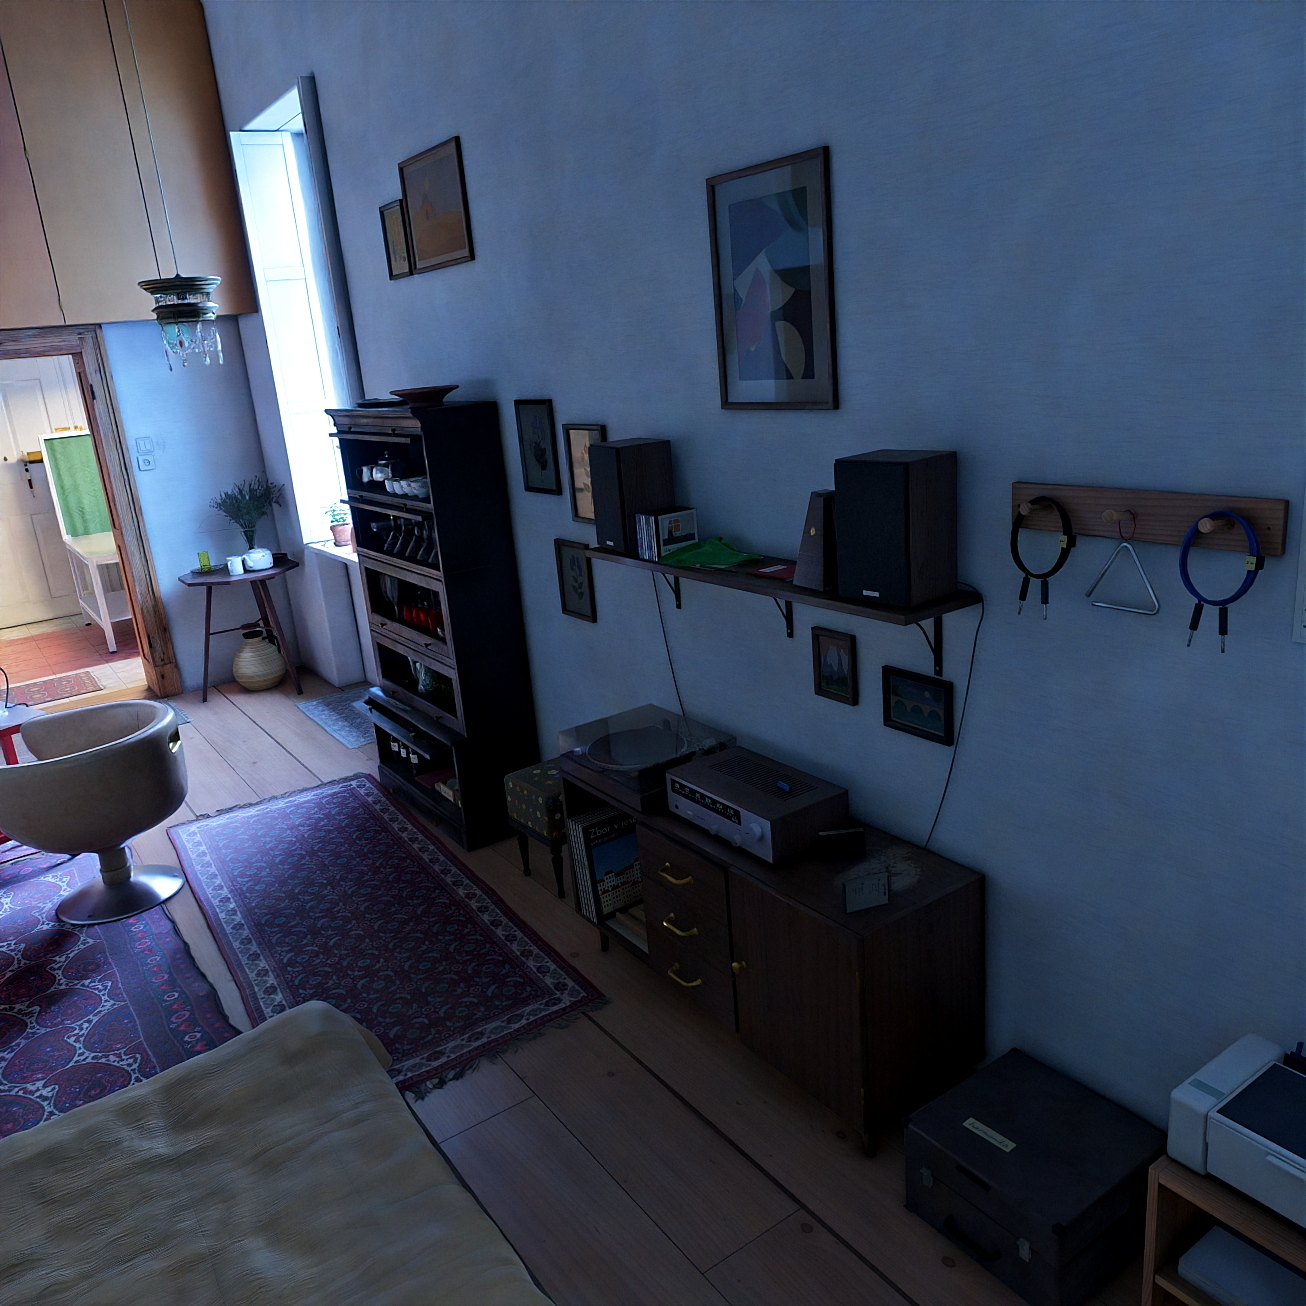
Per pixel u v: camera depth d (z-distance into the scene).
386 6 3.903
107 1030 3.217
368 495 4.359
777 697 2.936
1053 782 2.232
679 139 2.739
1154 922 2.108
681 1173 2.478
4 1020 3.312
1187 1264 1.802
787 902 2.397
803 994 2.428
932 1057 2.447
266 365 6.149
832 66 2.279
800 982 2.427
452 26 3.547
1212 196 1.709
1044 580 2.065
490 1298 1.584
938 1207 2.233
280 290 5.799
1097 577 1.997
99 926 3.841
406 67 3.883
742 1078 2.774
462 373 4.081
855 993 2.269
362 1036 2.397
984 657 2.307
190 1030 3.179
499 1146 2.614
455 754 4.063
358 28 4.137
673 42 2.673
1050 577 2.123
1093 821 2.172
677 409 3.010
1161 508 1.881
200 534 6.535
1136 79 1.765
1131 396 1.898
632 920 3.259
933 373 2.245
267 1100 2.043
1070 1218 1.986
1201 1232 1.902
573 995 3.181
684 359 2.931
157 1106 2.052
